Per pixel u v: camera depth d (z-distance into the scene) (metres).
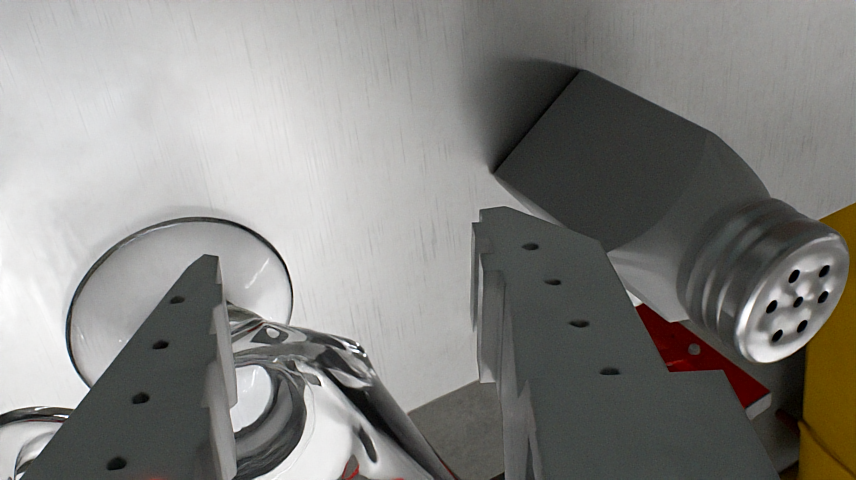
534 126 0.275
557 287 0.108
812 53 0.328
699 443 0.068
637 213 0.234
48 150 0.207
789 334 0.223
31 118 0.202
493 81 0.262
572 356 0.094
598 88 0.265
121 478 0.080
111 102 0.209
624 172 0.243
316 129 0.240
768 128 0.335
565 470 0.066
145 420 0.087
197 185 0.230
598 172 0.249
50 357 0.232
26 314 0.223
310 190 0.248
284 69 0.227
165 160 0.223
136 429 0.086
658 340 1.409
